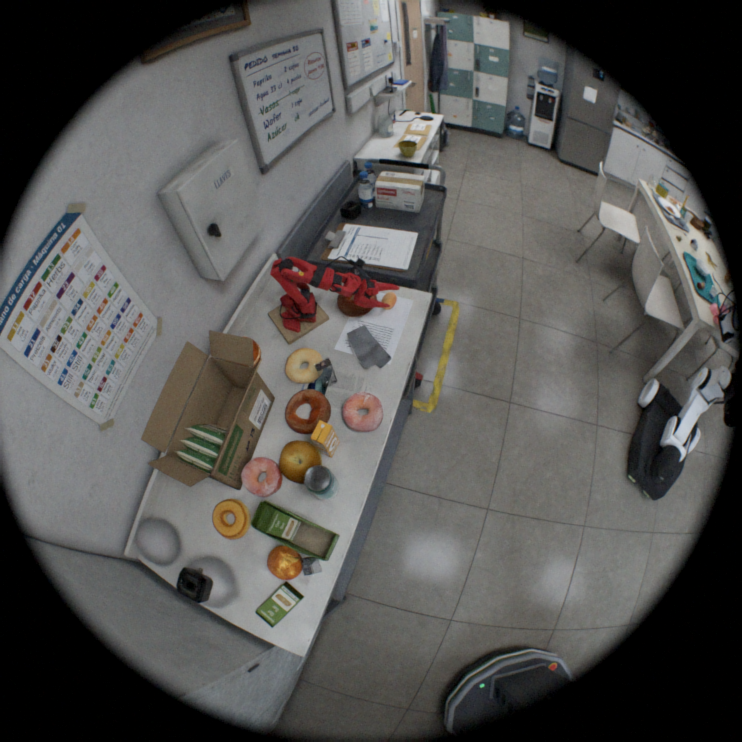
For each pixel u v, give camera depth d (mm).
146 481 803
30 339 395
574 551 1353
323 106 1138
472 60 2626
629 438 1600
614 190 2927
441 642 1226
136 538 687
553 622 1167
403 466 1715
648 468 1318
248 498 818
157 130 531
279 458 868
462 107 3286
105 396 626
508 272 2295
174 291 791
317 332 1052
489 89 2909
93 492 601
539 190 2844
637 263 1539
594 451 1607
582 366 1877
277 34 690
